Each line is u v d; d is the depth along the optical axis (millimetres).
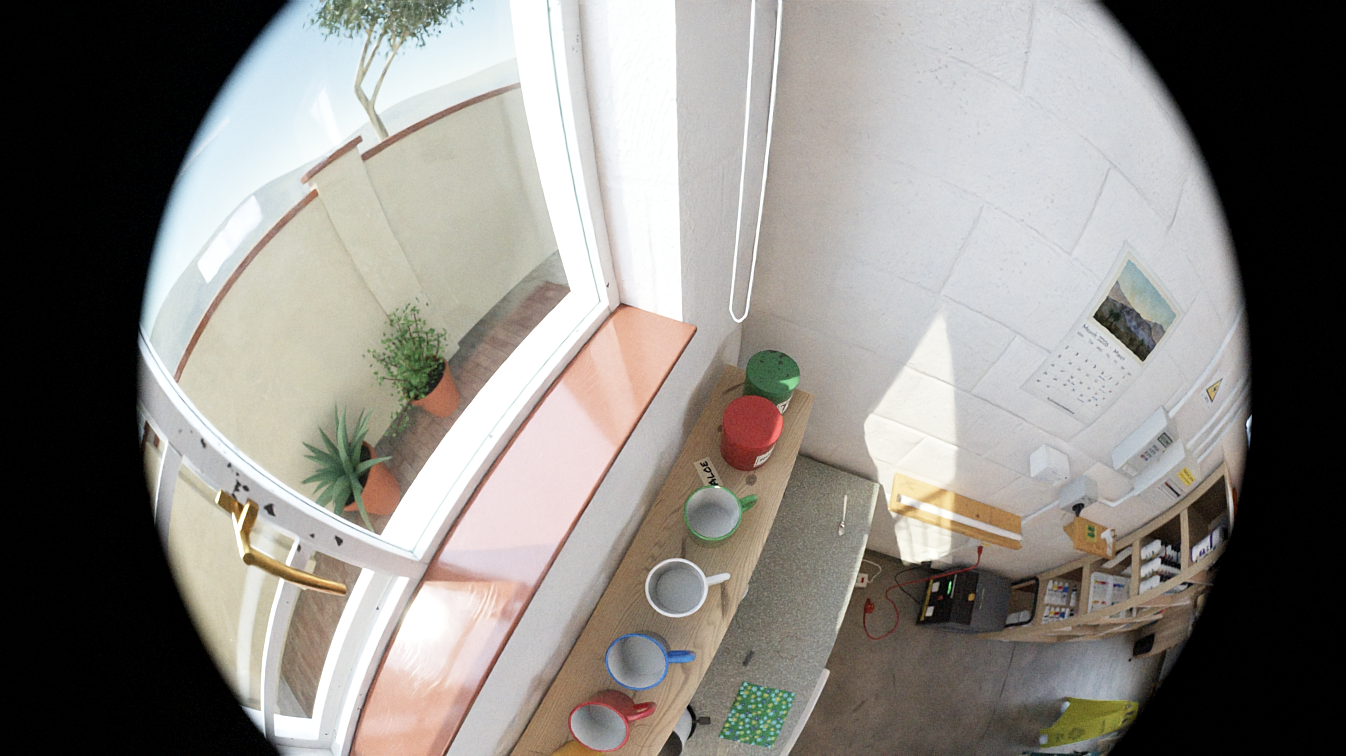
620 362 386
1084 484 524
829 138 418
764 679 691
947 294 510
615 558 488
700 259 388
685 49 185
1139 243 177
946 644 1260
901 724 1001
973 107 262
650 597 398
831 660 1327
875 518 1287
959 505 878
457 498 272
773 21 282
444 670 179
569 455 318
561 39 173
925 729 934
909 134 350
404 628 194
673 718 351
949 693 1050
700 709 641
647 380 371
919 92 292
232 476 55
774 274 667
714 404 684
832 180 468
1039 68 141
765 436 530
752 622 794
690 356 498
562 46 179
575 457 317
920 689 1120
